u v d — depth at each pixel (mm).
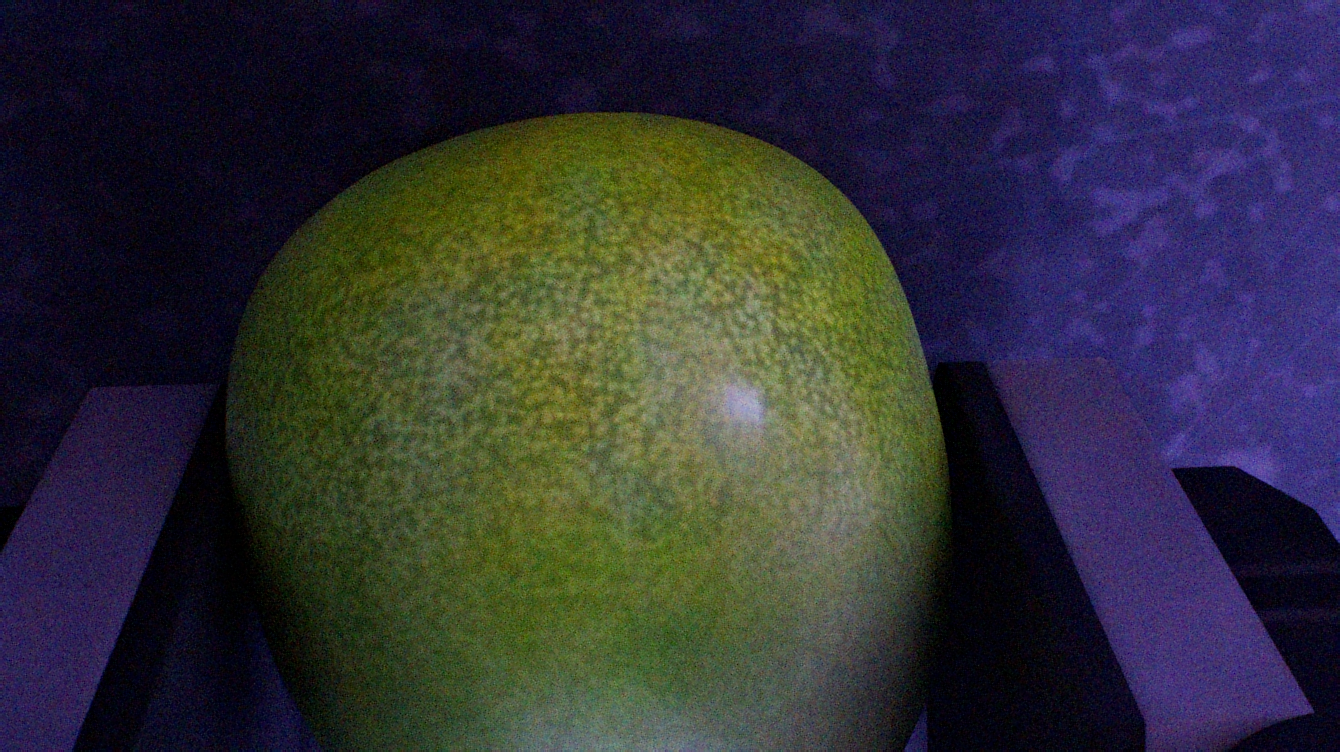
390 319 88
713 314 88
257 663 102
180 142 104
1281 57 108
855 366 92
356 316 89
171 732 82
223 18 101
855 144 108
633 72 105
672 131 93
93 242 106
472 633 86
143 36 101
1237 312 116
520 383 86
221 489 94
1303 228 114
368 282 89
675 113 106
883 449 92
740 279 89
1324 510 124
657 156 91
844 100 107
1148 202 112
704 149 93
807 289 91
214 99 103
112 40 101
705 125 95
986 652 98
